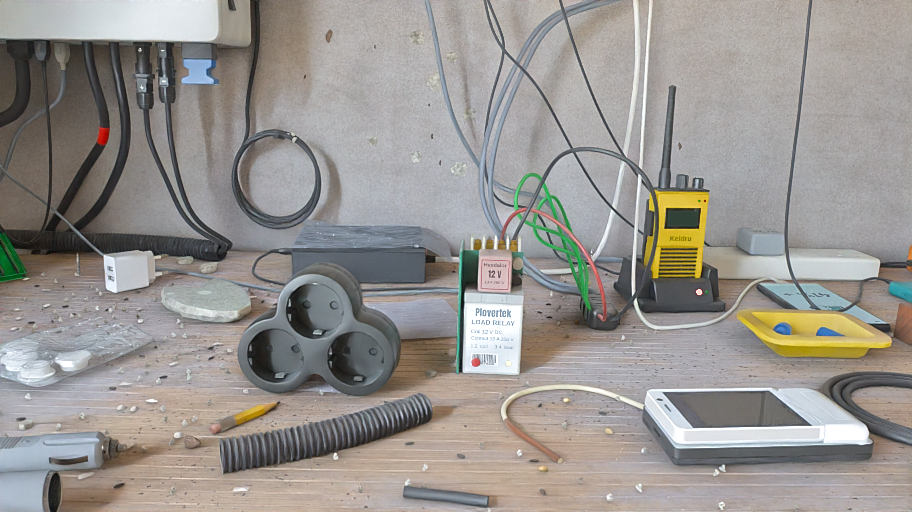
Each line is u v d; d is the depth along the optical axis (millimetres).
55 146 912
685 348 624
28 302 698
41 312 669
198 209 934
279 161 923
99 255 899
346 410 484
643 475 411
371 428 434
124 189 926
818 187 949
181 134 913
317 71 899
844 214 957
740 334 664
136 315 659
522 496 387
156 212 934
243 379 530
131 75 895
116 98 901
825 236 963
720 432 411
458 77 904
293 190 932
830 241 965
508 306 541
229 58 893
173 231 941
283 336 510
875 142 936
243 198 915
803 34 903
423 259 800
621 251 961
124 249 899
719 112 923
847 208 956
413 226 927
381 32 890
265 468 407
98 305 696
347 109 910
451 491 378
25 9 722
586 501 383
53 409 471
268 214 938
